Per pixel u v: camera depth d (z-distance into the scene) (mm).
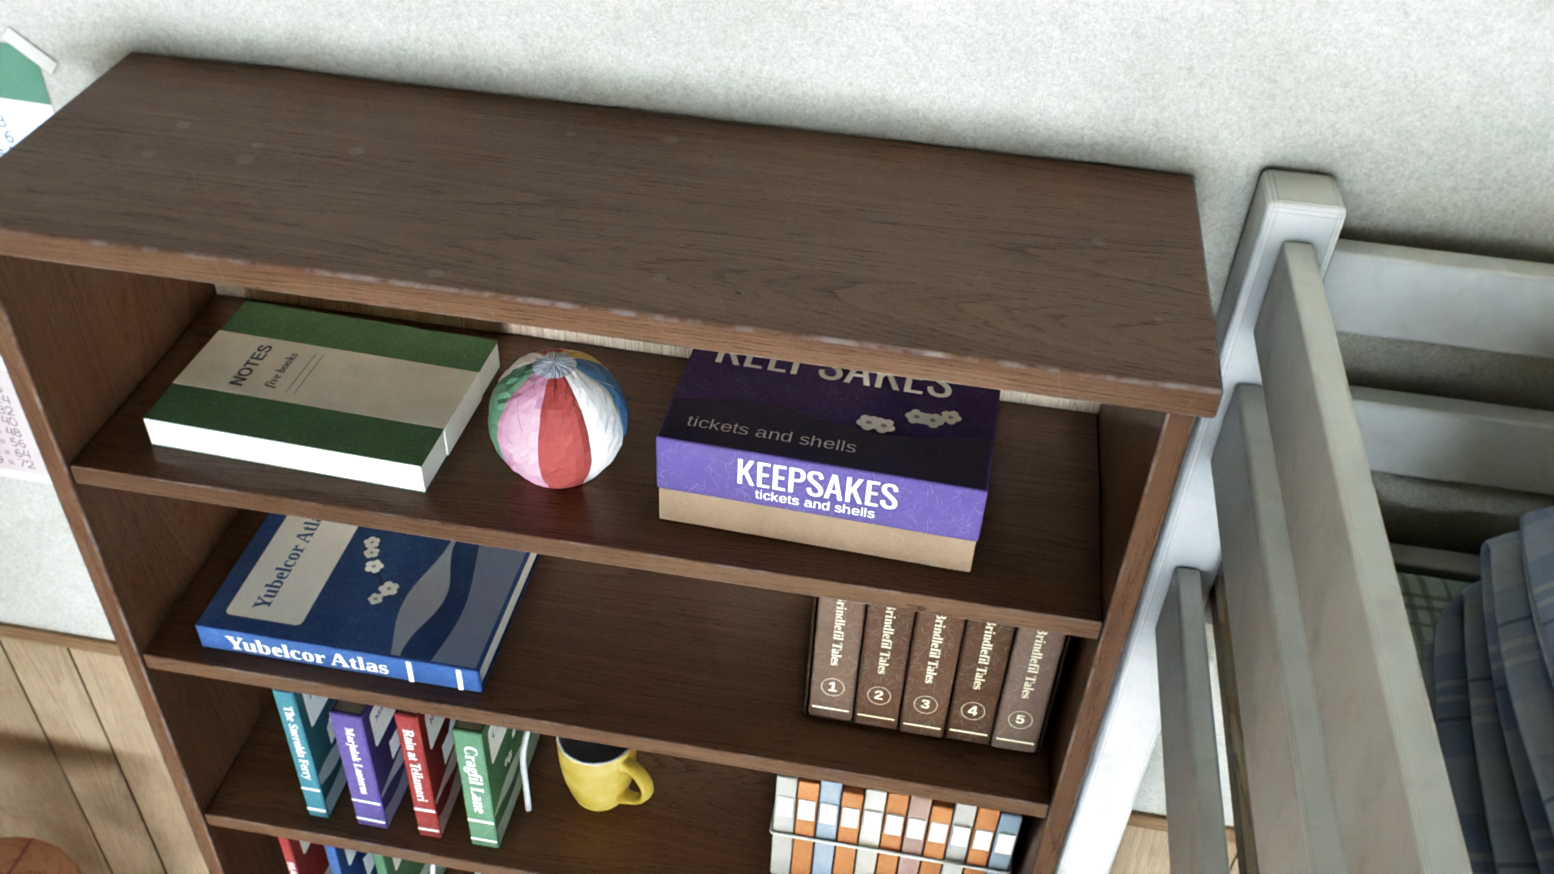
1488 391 1237
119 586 1299
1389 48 1059
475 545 1446
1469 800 969
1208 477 1272
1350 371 1248
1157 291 1011
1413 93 1078
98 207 1042
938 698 1273
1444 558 1324
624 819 1546
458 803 1554
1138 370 936
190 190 1067
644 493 1197
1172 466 982
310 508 1175
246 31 1219
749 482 1121
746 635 1406
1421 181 1123
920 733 1309
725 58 1158
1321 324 1014
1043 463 1249
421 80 1221
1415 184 1125
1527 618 976
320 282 995
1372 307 1149
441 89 1214
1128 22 1080
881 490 1097
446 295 982
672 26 1148
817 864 1476
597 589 1447
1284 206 1090
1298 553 940
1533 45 1039
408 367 1269
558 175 1107
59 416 1171
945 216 1081
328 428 1199
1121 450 1134
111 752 2018
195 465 1201
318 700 1456
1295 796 872
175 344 1333
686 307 972
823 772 1288
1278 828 898
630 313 966
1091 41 1095
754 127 1183
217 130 1141
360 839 1513
